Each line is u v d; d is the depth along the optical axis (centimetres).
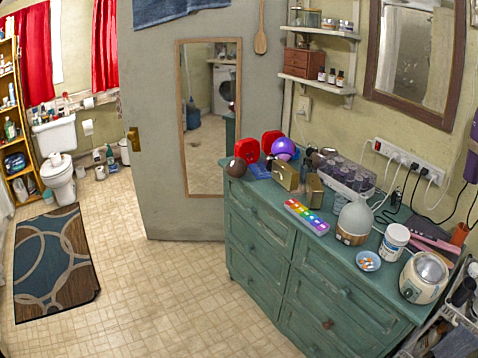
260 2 113.7
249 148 116.9
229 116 147.3
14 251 155.6
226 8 117.7
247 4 117.0
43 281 139.4
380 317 65.5
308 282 92.9
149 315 135.9
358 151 112.7
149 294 149.4
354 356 78.2
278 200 98.2
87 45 224.1
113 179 263.4
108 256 172.8
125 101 139.3
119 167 285.7
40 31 178.0
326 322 84.9
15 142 184.2
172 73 133.8
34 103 204.4
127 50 124.6
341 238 77.9
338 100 113.9
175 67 131.0
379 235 81.2
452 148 73.6
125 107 141.0
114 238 189.5
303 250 90.8
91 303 135.6
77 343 108.0
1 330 91.5
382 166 103.6
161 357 112.9
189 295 151.9
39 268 148.4
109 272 160.2
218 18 120.3
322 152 120.4
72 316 123.4
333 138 123.1
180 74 133.8
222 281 163.0
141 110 142.8
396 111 90.7
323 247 78.7
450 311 53.6
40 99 209.7
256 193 103.3
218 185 169.1
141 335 123.2
